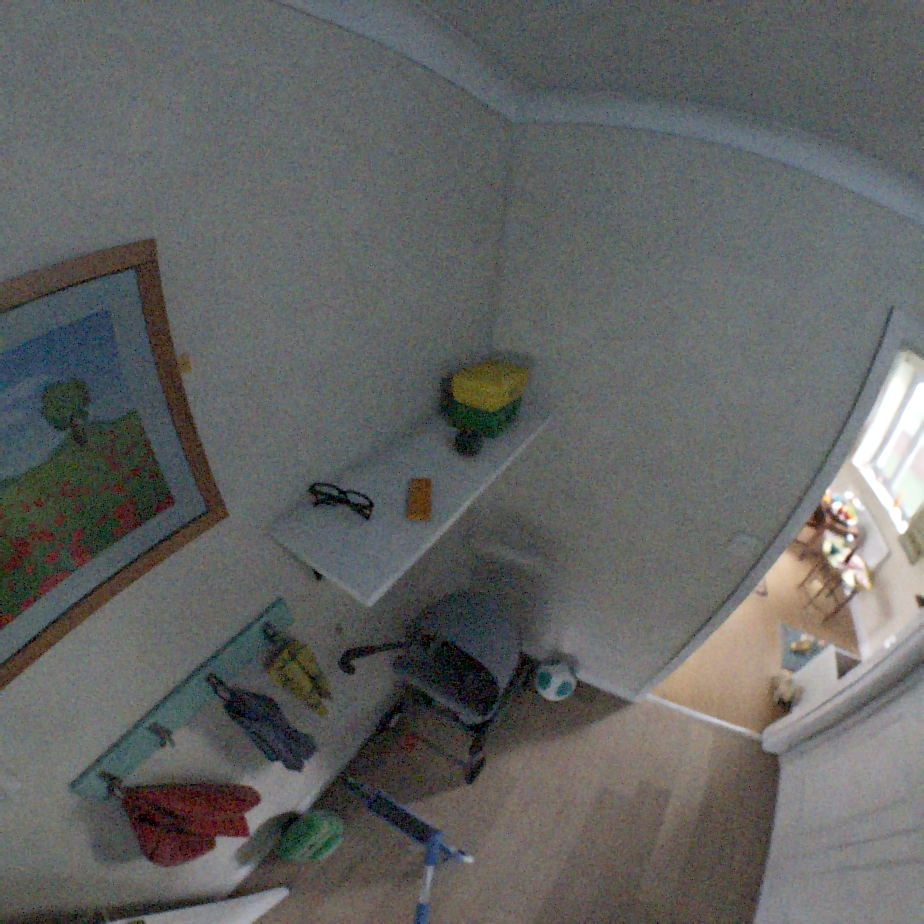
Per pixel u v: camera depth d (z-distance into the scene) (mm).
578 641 1648
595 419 1077
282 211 396
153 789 381
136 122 167
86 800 277
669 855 975
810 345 642
